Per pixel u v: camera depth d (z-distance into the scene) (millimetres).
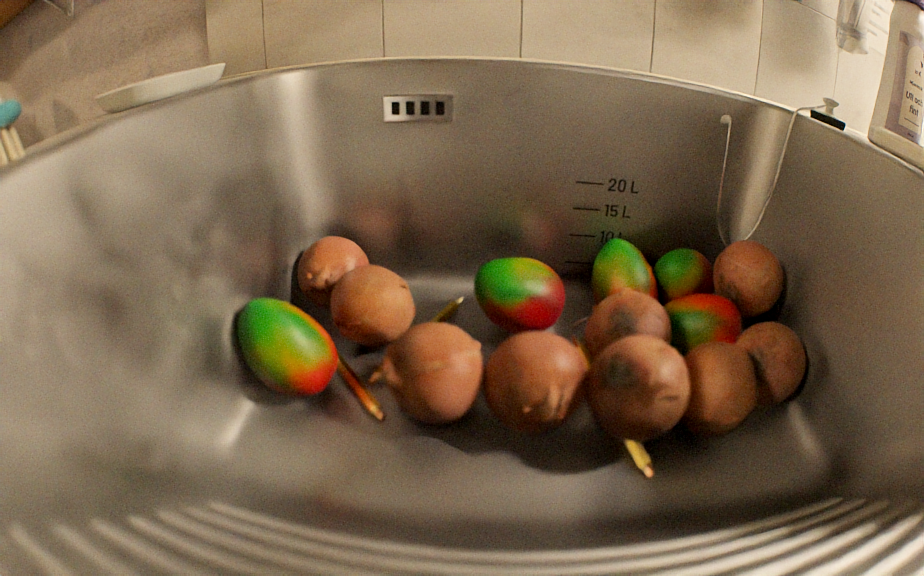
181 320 225
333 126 378
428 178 399
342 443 275
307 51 408
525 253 431
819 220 257
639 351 241
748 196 357
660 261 371
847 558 71
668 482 237
